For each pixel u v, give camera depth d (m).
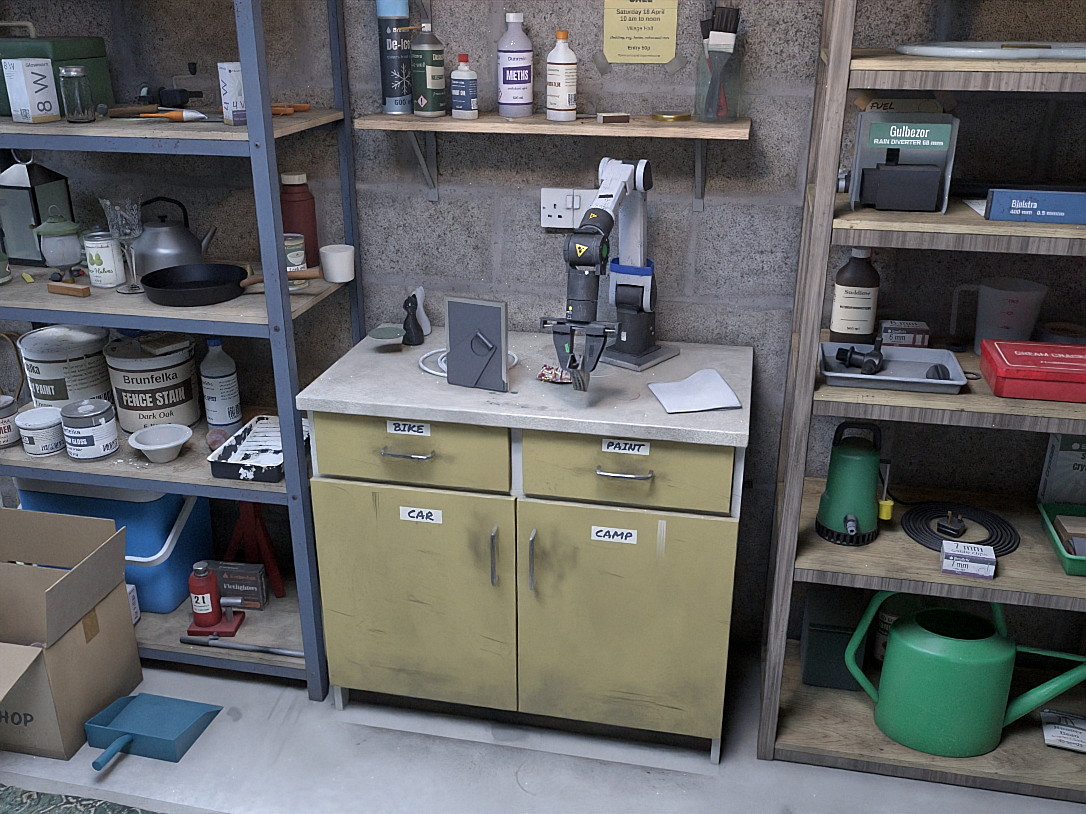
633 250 2.113
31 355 2.400
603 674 2.139
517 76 2.084
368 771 2.173
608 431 1.903
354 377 2.114
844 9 1.621
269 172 1.914
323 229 2.409
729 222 2.205
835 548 2.055
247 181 2.402
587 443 1.946
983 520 2.150
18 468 2.313
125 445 2.378
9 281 2.269
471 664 2.201
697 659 2.076
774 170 2.145
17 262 2.416
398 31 2.103
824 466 2.372
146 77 2.357
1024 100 1.998
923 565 1.995
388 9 2.084
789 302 2.244
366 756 2.215
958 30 1.977
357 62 2.243
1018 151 2.034
